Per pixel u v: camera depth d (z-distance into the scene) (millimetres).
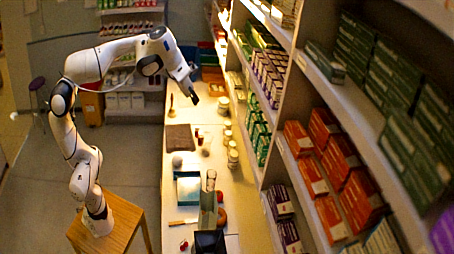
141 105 3041
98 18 2537
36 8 2119
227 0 1921
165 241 1087
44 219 1771
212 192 1054
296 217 778
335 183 564
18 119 2682
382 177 296
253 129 1007
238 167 1534
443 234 170
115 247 1037
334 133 601
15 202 1728
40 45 2410
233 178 1461
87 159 899
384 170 292
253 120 997
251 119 1023
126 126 3064
